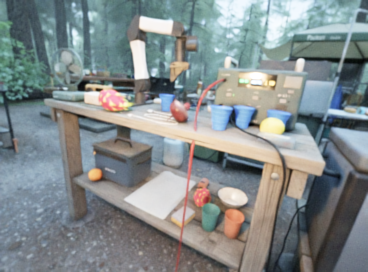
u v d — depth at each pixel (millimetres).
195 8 15537
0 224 1099
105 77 3443
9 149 2094
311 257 620
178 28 856
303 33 3604
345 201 466
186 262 976
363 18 10410
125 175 1021
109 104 737
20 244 982
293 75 623
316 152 484
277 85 653
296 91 629
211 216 743
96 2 25529
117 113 761
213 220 753
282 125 551
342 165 531
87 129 3058
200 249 704
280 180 496
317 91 1501
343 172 513
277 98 663
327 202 581
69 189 1109
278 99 662
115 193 980
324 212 586
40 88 5751
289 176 485
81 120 3318
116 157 1015
